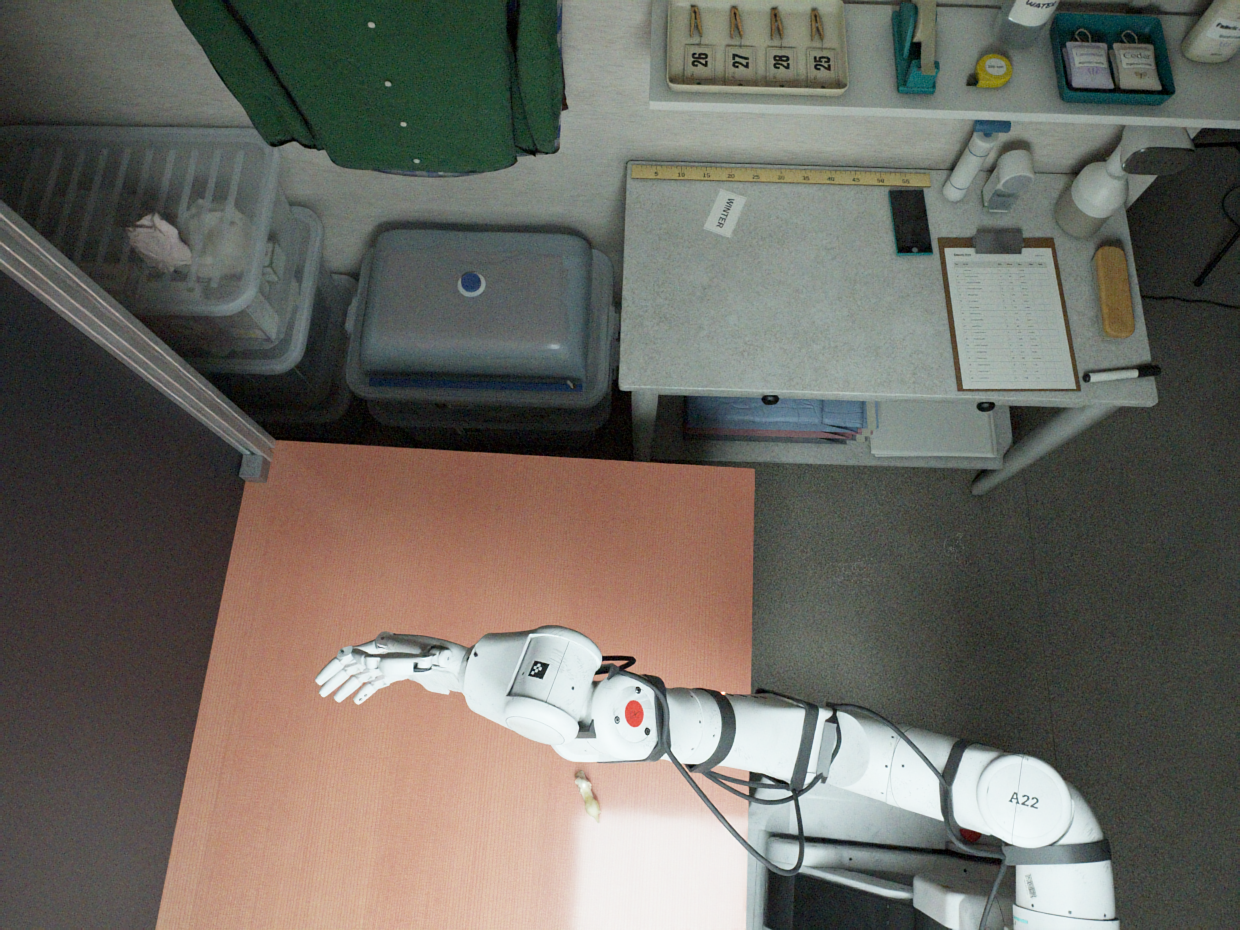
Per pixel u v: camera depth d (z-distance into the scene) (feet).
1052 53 4.390
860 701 7.100
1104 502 7.623
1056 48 4.311
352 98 4.218
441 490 4.981
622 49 4.904
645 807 4.453
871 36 4.422
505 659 2.807
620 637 4.721
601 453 7.768
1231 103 4.296
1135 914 6.602
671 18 4.430
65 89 5.338
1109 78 4.242
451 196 6.295
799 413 6.576
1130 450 7.773
